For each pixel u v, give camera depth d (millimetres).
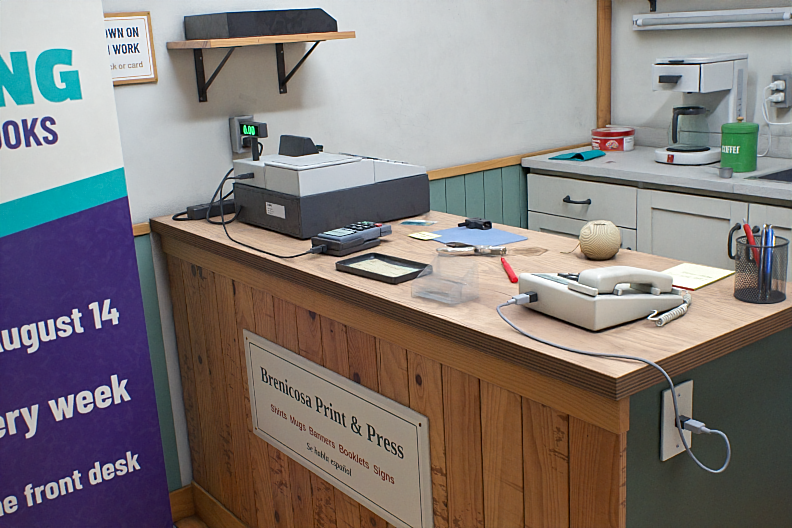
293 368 2067
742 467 1538
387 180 2277
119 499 2408
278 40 2379
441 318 1548
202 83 2556
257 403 2259
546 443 1440
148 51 2442
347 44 2825
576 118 3502
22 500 2252
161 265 2581
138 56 2428
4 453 2207
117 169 2260
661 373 1316
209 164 2616
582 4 3414
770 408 1560
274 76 2692
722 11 3089
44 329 2216
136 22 2409
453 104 3122
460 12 3071
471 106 3172
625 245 3044
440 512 1718
